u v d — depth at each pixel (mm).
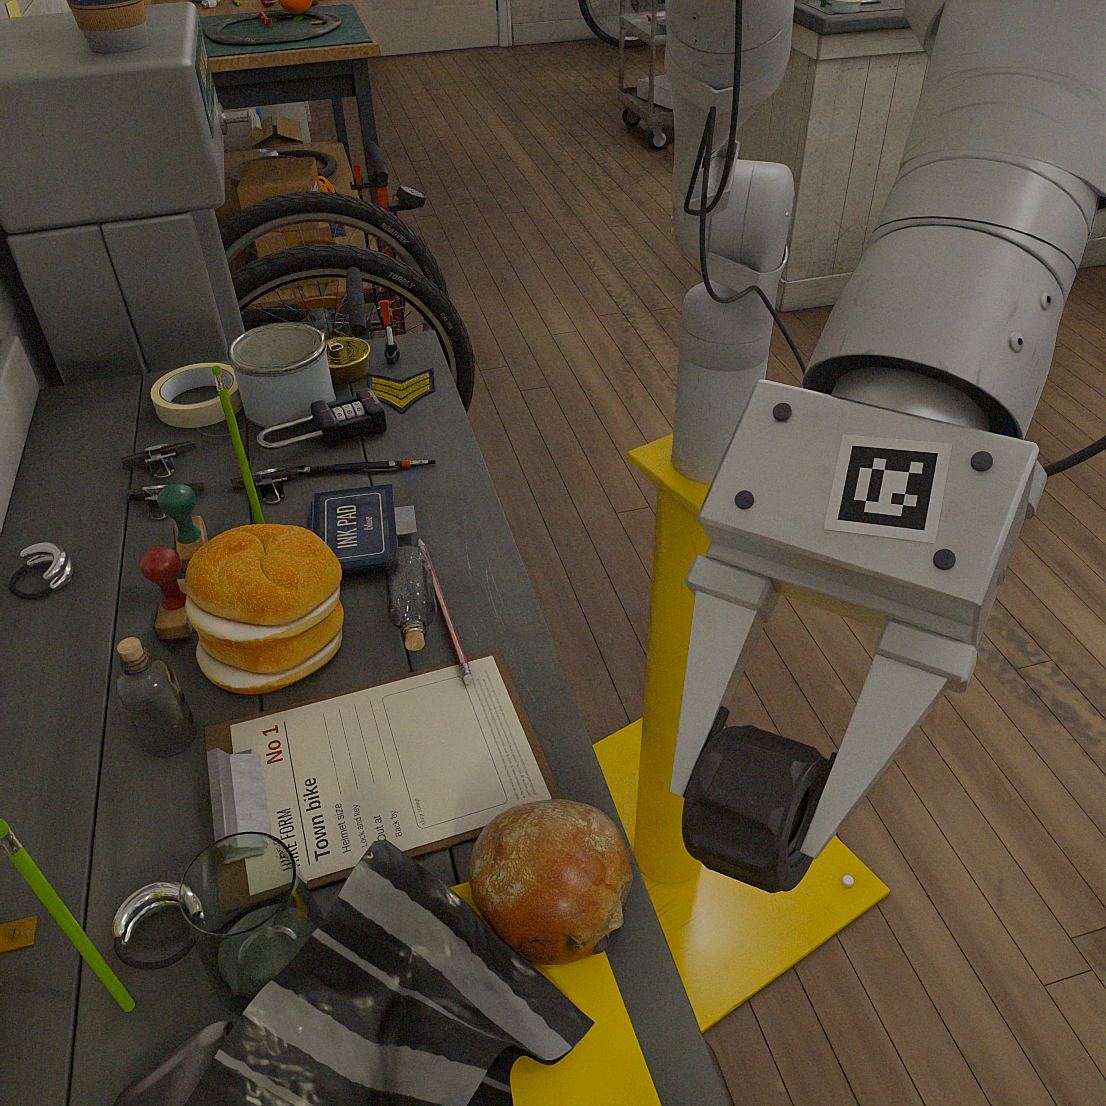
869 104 2744
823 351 314
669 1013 544
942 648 283
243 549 717
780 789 280
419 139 4543
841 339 307
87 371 1143
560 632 2029
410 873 564
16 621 799
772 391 310
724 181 698
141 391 1089
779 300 3099
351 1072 519
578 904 542
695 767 294
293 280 1971
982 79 308
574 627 2040
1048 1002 1417
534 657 756
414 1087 478
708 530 310
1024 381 293
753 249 860
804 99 2730
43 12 1528
